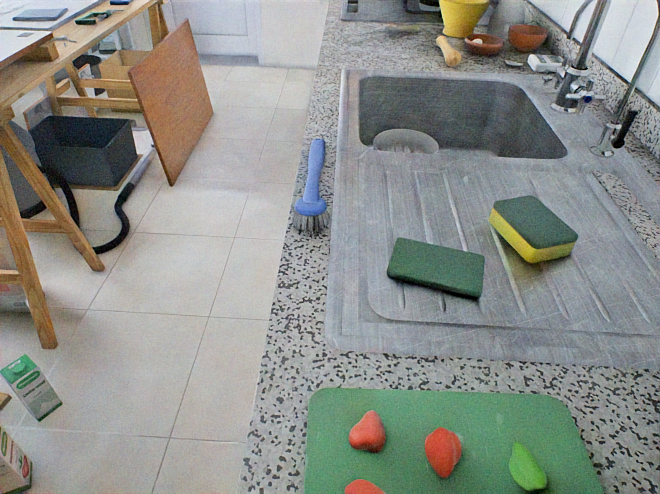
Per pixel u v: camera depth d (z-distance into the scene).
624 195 0.680
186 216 2.108
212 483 1.212
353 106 0.901
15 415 1.347
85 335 1.577
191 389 1.425
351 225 0.607
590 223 0.628
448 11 1.228
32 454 1.262
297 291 0.516
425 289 0.528
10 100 1.184
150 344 1.553
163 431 1.319
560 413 0.396
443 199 0.670
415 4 1.526
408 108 1.078
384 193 0.679
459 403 0.401
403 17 1.408
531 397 0.407
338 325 0.475
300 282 0.527
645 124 0.801
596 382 0.433
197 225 2.058
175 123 2.355
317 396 0.404
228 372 1.474
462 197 0.674
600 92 0.947
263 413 0.402
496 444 0.373
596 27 0.803
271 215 2.126
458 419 0.390
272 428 0.392
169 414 1.360
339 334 0.466
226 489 1.201
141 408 1.373
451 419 0.389
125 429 1.322
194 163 2.473
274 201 2.213
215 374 1.468
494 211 0.608
